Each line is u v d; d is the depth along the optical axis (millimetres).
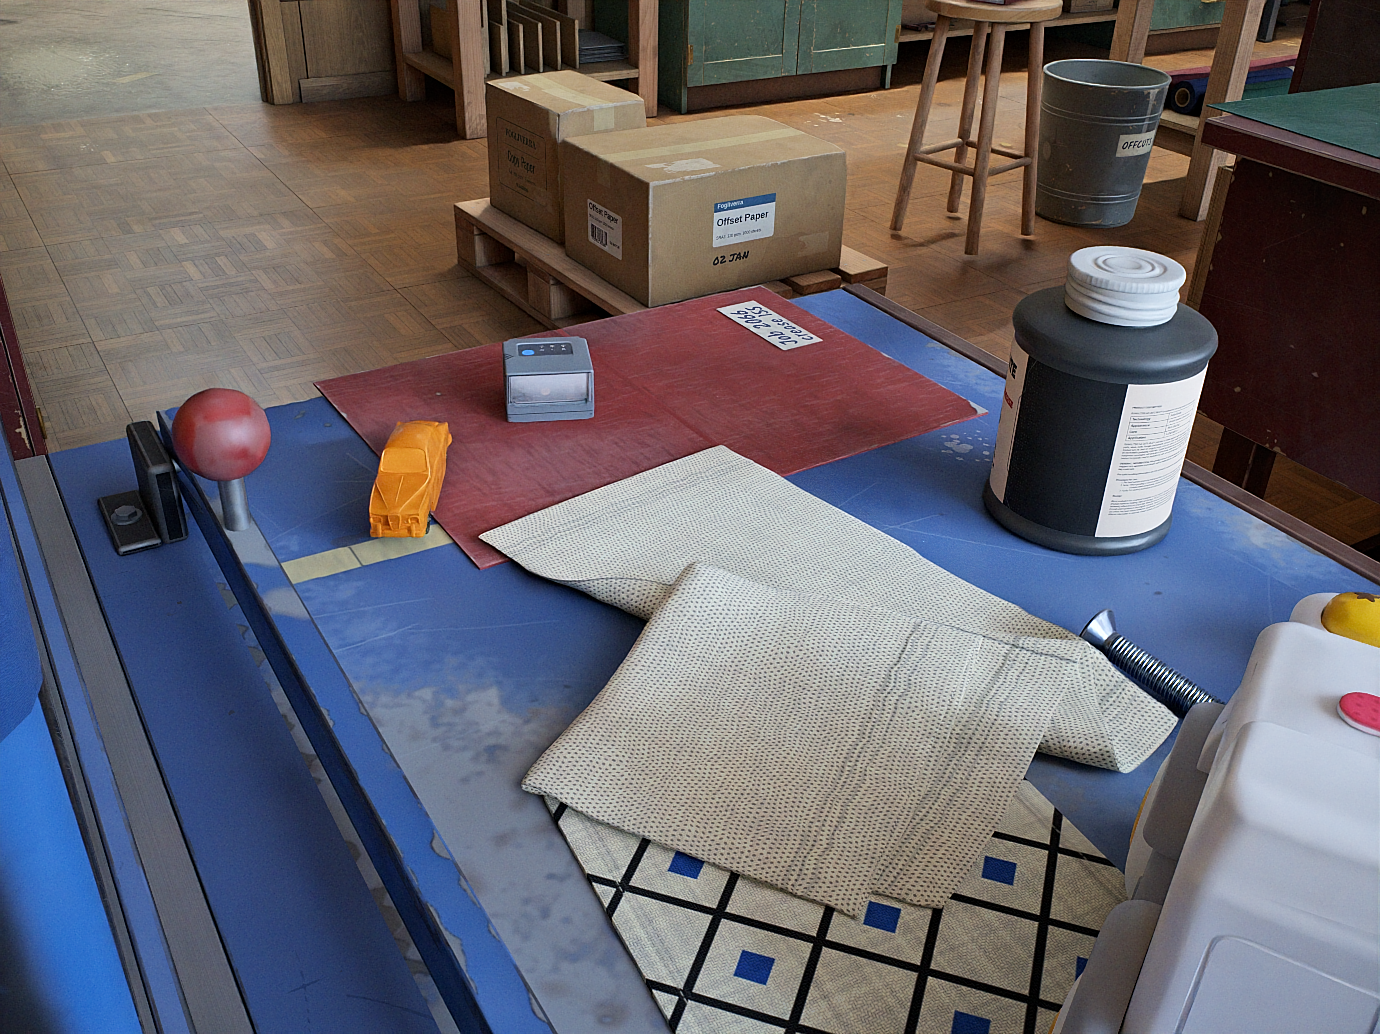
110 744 474
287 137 3863
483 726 488
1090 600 571
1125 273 562
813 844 431
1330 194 1221
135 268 2922
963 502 641
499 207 2885
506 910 413
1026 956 400
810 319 832
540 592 564
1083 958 400
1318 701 304
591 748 464
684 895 417
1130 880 397
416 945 378
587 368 683
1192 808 371
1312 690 308
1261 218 1290
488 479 644
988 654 512
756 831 436
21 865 144
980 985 390
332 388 727
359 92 4290
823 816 443
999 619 550
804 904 415
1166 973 278
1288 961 260
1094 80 3432
